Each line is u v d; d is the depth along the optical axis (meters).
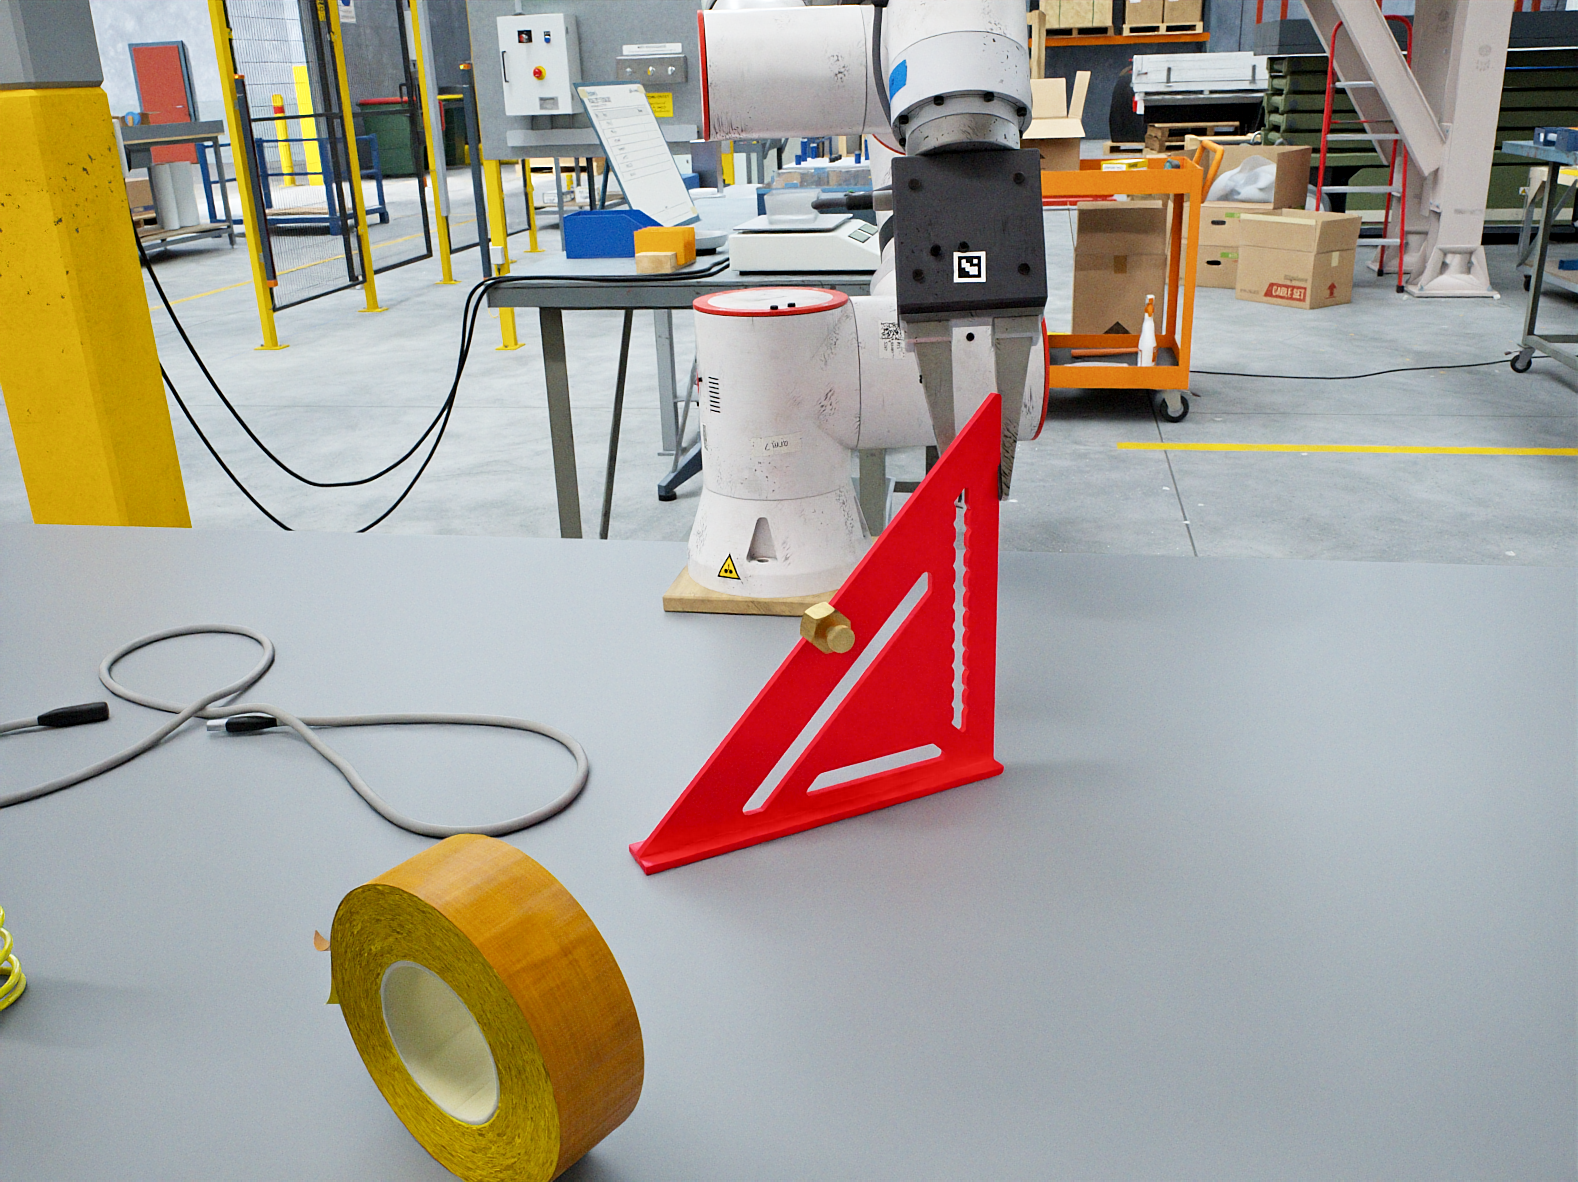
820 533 1.031
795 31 0.839
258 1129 0.540
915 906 0.670
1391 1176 0.497
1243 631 0.975
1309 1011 0.585
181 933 0.669
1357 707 0.856
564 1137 0.459
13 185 1.702
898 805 0.762
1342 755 0.798
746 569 1.029
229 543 1.246
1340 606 1.013
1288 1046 0.565
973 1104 0.540
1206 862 0.697
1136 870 0.693
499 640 1.007
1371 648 0.940
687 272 2.208
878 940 0.645
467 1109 0.501
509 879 0.478
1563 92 8.457
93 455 1.823
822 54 0.839
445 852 0.495
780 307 0.985
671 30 5.844
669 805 0.771
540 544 1.212
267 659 0.973
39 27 1.659
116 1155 0.529
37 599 1.124
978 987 0.609
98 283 1.783
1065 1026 0.582
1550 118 8.521
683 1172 0.512
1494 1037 0.565
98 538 1.274
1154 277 5.137
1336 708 0.856
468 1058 0.523
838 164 4.512
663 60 5.847
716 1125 0.534
